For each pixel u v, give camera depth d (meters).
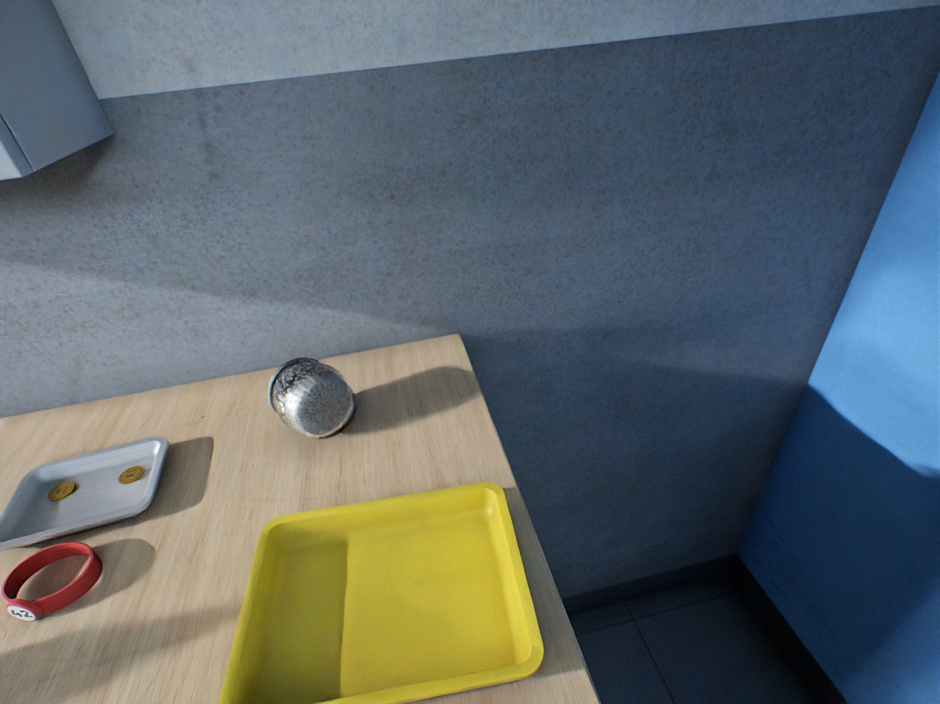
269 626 0.368
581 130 0.573
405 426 0.545
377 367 0.643
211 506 0.475
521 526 0.428
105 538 0.454
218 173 0.518
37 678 0.357
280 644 0.358
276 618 0.374
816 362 0.901
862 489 0.856
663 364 0.820
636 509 1.051
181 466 0.523
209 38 0.454
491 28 0.497
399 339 0.682
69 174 0.490
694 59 0.554
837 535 0.930
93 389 0.627
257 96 0.487
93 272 0.547
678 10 0.523
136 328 0.594
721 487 1.072
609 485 0.981
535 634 0.325
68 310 0.565
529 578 0.388
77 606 0.401
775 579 1.131
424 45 0.493
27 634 0.385
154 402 0.620
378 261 0.611
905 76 0.620
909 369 0.736
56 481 0.514
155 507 0.479
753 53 0.564
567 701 0.318
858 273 0.787
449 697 0.325
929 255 0.679
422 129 0.536
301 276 0.601
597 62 0.535
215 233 0.551
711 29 0.541
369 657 0.346
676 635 1.208
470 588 0.381
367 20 0.471
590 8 0.505
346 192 0.556
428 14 0.479
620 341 0.771
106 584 0.415
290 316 0.628
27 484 0.496
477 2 0.482
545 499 0.962
